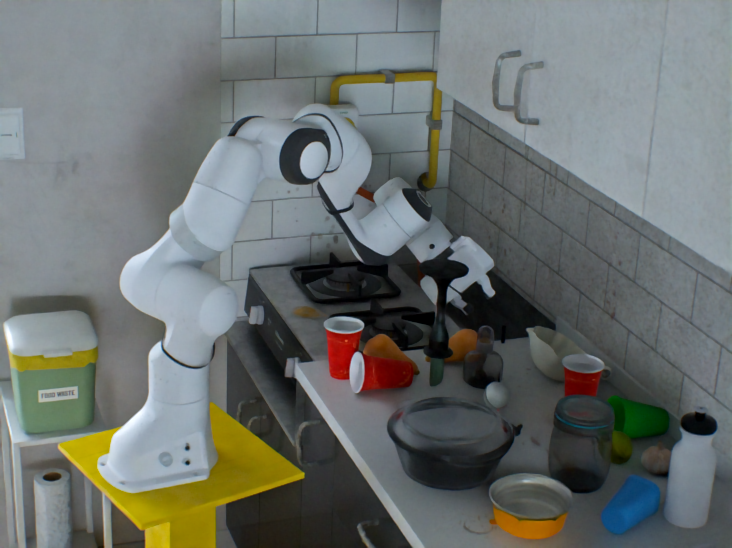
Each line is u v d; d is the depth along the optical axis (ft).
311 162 8.049
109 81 10.151
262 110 10.596
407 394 8.726
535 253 9.927
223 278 10.986
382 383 8.669
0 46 9.798
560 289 9.602
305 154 8.024
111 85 10.167
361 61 10.725
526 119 7.379
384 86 10.865
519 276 10.212
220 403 11.414
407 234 9.194
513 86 7.660
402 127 11.043
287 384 10.118
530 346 8.932
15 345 9.605
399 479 7.725
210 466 8.317
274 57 10.477
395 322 9.750
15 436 9.819
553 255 9.660
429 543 7.122
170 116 10.402
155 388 8.125
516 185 10.132
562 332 9.583
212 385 11.330
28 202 10.269
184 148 10.529
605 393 8.848
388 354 8.951
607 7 6.610
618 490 7.376
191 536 8.477
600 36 6.698
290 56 10.517
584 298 9.278
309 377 8.900
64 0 9.834
